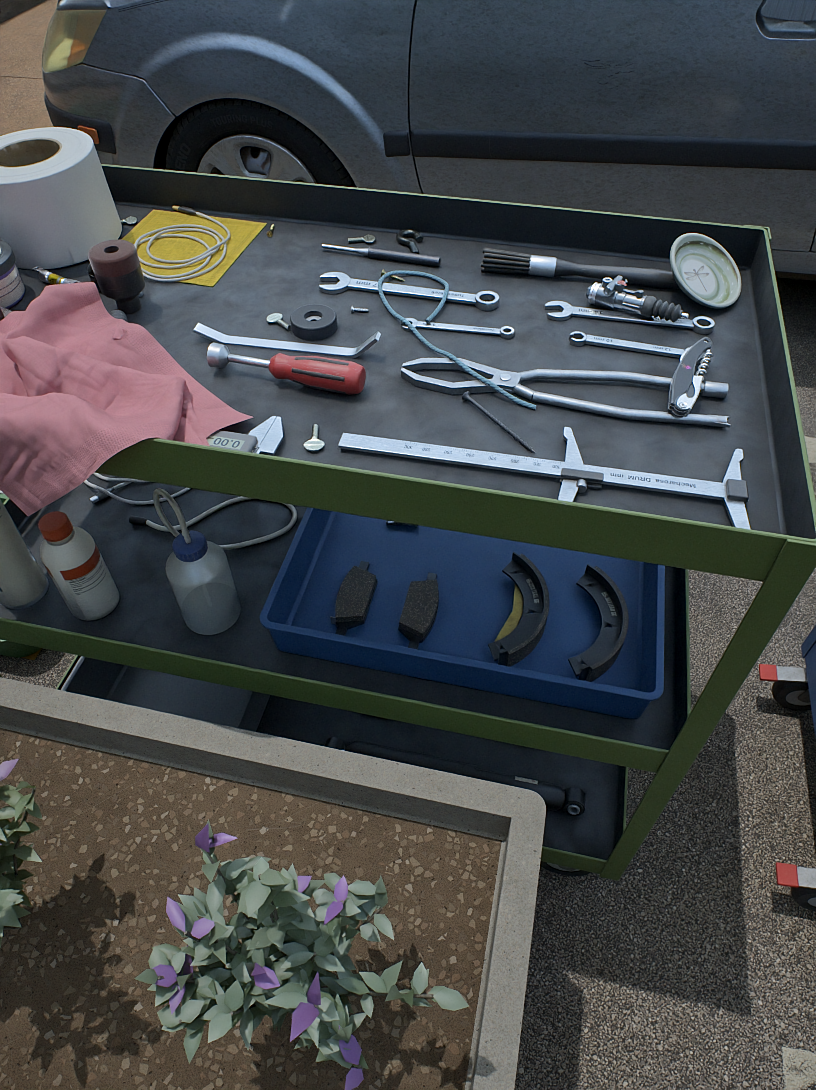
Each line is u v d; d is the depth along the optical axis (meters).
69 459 0.649
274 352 0.796
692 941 1.177
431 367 0.771
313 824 0.856
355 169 2.024
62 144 0.886
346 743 1.260
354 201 0.953
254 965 0.553
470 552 1.068
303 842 0.843
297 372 0.736
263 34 1.847
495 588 1.026
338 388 0.733
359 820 0.859
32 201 0.848
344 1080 0.698
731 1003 1.121
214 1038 0.536
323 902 0.663
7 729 0.935
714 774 1.358
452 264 0.915
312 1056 0.711
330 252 0.935
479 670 0.884
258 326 0.828
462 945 0.773
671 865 1.253
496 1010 0.685
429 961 0.764
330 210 0.969
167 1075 0.701
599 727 0.893
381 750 1.203
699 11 1.618
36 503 0.695
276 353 0.795
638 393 0.748
